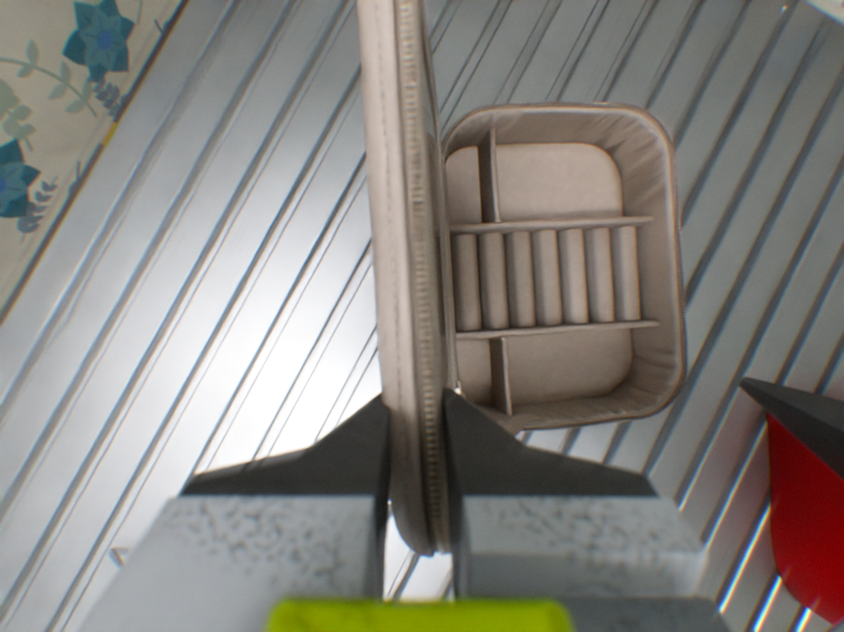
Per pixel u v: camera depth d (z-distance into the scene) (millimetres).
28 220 307
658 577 70
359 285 348
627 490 82
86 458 330
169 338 335
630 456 366
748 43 377
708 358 373
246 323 340
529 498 78
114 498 330
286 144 343
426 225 127
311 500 77
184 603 61
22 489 336
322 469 88
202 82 338
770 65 379
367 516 74
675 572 69
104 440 341
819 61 383
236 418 338
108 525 334
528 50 373
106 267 331
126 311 343
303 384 355
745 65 377
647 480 85
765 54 386
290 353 342
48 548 337
